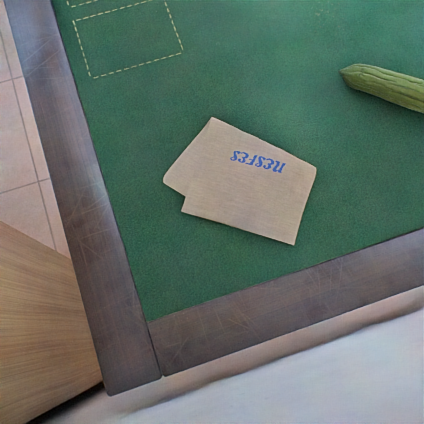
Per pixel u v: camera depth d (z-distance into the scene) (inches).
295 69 23.15
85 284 20.13
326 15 24.04
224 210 20.35
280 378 15.25
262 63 23.22
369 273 20.40
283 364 18.27
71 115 22.32
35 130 53.19
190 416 14.05
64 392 29.56
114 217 21.01
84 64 23.09
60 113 22.34
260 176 20.68
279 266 20.45
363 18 24.02
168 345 19.48
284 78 23.01
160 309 19.88
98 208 21.07
